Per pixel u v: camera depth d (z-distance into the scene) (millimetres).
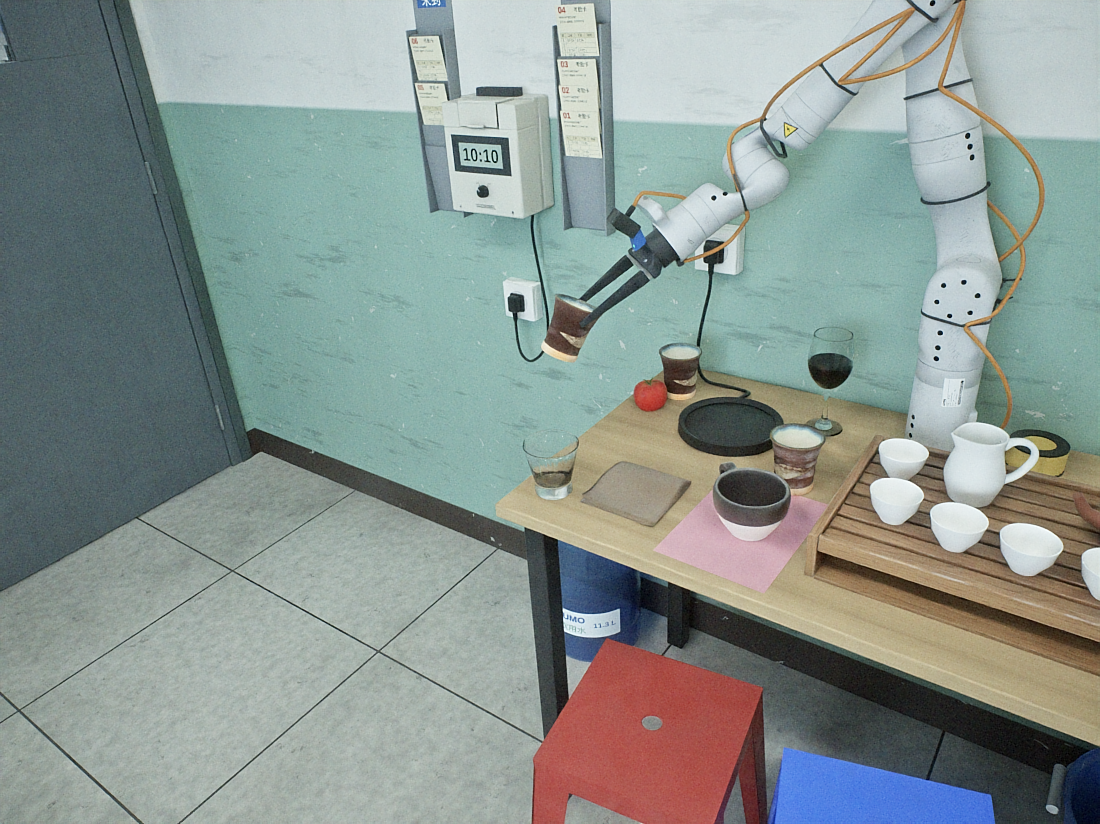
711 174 1501
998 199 1246
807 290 1486
